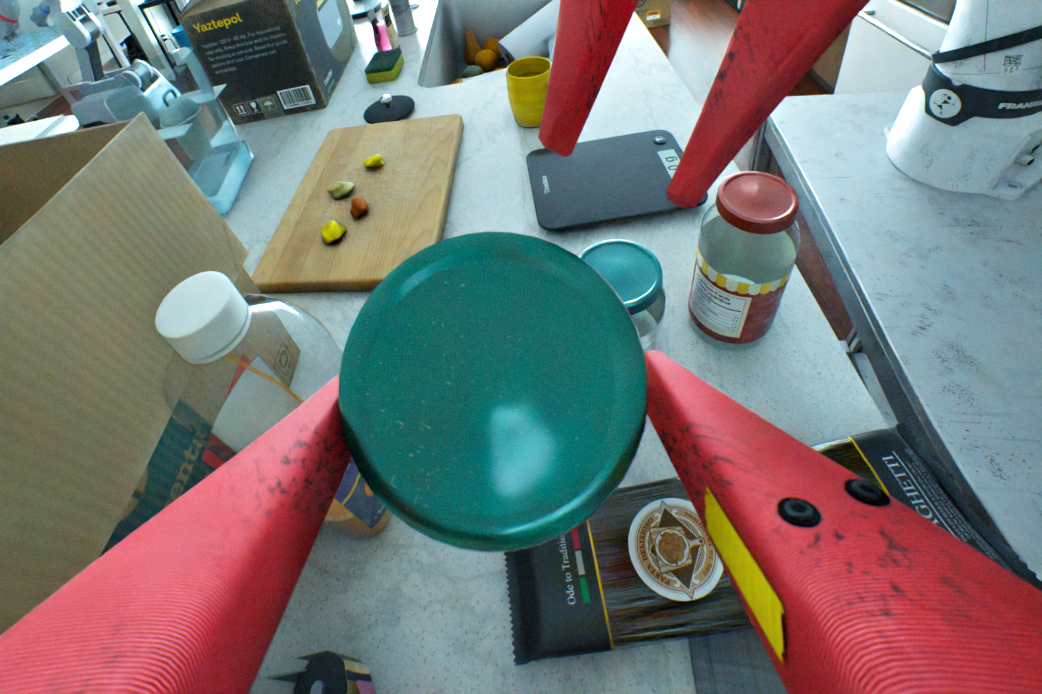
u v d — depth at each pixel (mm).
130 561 53
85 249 284
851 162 650
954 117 540
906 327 453
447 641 319
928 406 394
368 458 85
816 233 619
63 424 250
